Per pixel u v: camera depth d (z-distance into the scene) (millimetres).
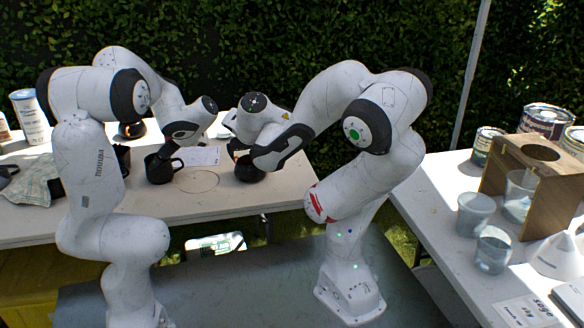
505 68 2651
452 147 2455
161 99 1188
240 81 2319
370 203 1073
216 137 1750
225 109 2383
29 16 1927
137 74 813
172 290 1241
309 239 1437
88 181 792
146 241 890
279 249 1394
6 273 1548
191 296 1223
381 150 800
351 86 833
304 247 1403
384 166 860
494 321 969
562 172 1102
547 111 1537
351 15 2207
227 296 1223
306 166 1555
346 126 789
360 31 2300
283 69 2341
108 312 1062
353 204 995
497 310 995
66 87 782
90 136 767
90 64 2095
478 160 1547
